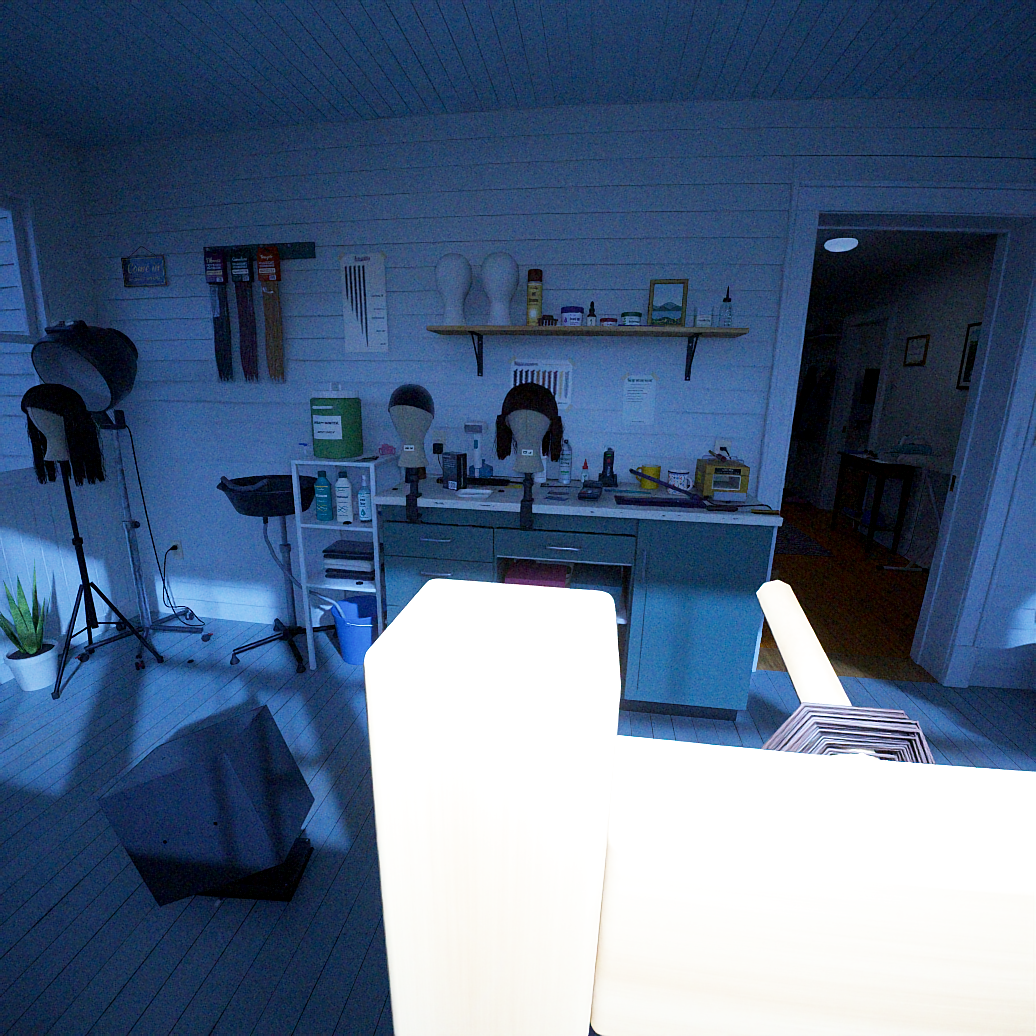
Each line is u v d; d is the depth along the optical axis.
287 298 2.395
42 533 2.352
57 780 1.664
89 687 2.194
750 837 0.058
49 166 2.251
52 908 1.241
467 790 0.056
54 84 1.818
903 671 2.447
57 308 2.355
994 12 1.365
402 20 1.534
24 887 1.289
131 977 1.101
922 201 1.898
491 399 2.360
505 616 0.063
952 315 3.746
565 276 2.187
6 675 2.203
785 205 1.993
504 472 2.430
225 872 1.214
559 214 2.135
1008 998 0.055
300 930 1.232
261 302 2.417
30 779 1.660
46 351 2.123
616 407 2.282
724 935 0.058
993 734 1.985
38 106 1.966
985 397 2.156
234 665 2.417
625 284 2.155
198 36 1.588
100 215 2.437
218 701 2.138
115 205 2.407
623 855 0.058
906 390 4.314
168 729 1.950
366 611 2.623
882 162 1.903
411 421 1.816
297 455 2.576
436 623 0.061
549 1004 0.063
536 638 0.058
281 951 1.180
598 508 1.845
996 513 2.122
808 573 3.792
